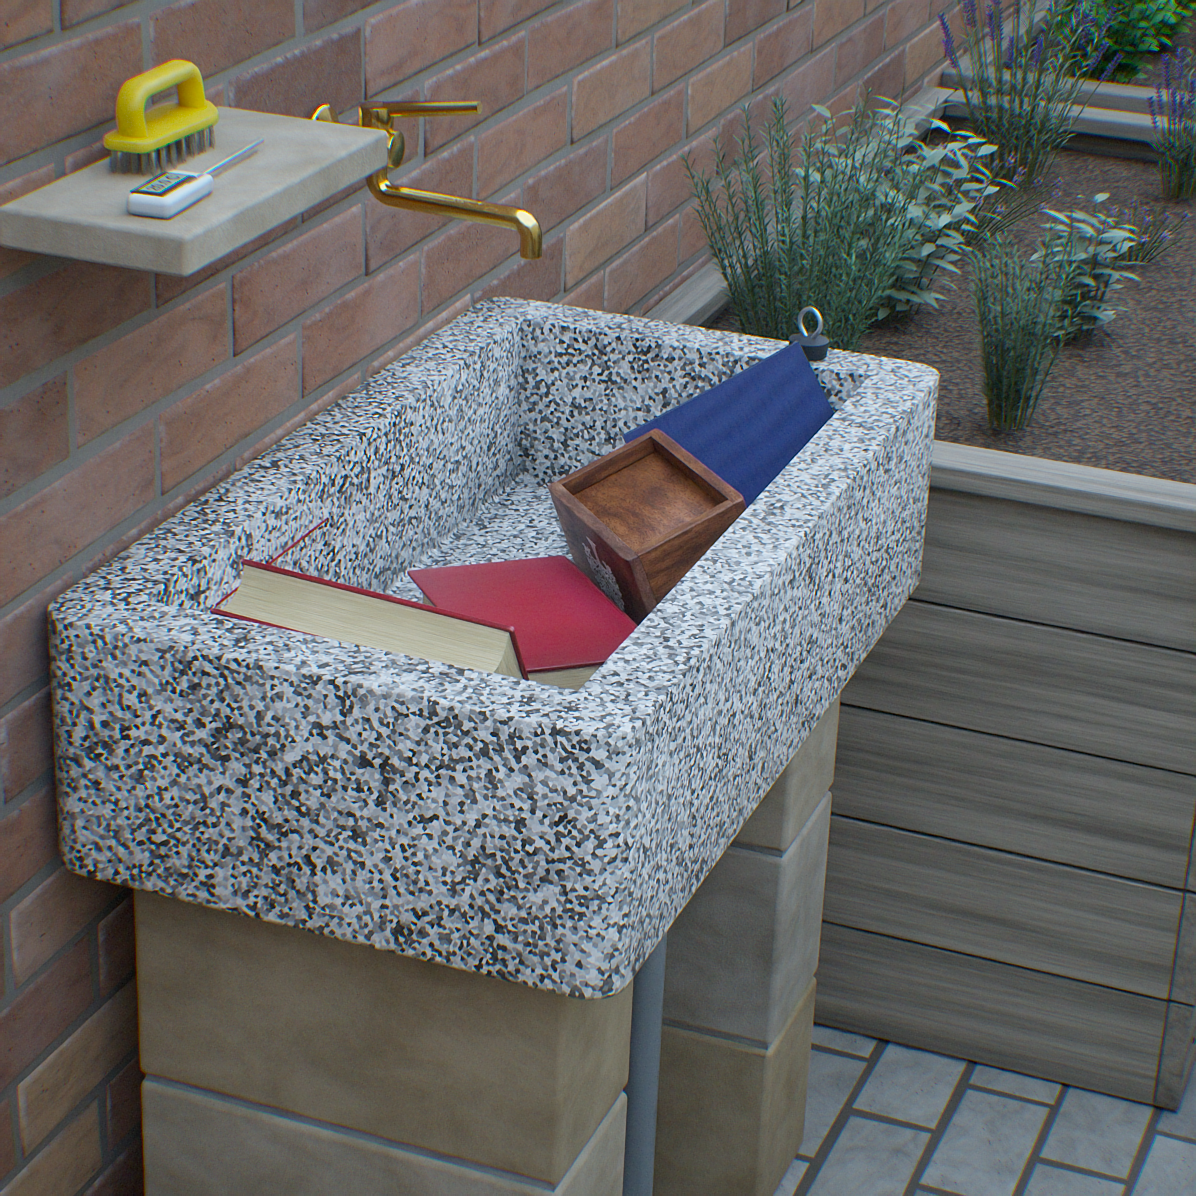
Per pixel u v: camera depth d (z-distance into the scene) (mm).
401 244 2590
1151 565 2837
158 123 2030
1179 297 3577
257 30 2251
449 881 2024
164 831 2106
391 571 2547
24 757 2113
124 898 2319
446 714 1969
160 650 2043
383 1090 2202
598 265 3105
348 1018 2187
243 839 2081
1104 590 2866
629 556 2382
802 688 2361
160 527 2232
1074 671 2911
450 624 2068
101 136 2056
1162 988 3014
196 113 2060
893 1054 3159
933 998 3130
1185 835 2937
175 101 2150
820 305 3163
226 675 2029
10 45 1916
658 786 2016
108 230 1898
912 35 4232
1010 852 3029
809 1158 2973
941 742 3003
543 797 1965
